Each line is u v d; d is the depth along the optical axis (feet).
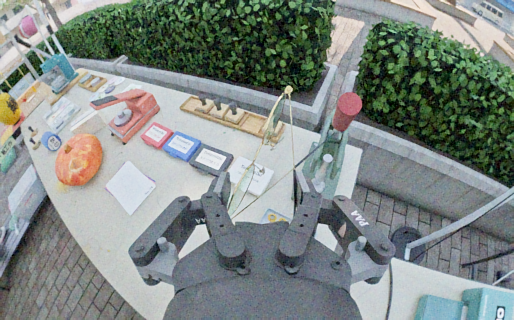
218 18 2.640
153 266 0.268
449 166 2.379
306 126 3.392
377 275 0.274
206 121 1.946
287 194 1.460
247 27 2.637
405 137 2.696
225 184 0.505
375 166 3.283
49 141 1.723
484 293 0.651
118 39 4.116
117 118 1.821
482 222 2.682
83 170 1.398
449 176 2.516
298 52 2.616
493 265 2.342
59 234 3.308
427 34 1.956
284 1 2.183
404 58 1.901
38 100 2.860
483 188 2.181
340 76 6.226
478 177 2.167
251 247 0.300
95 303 2.521
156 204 1.441
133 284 1.070
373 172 3.422
